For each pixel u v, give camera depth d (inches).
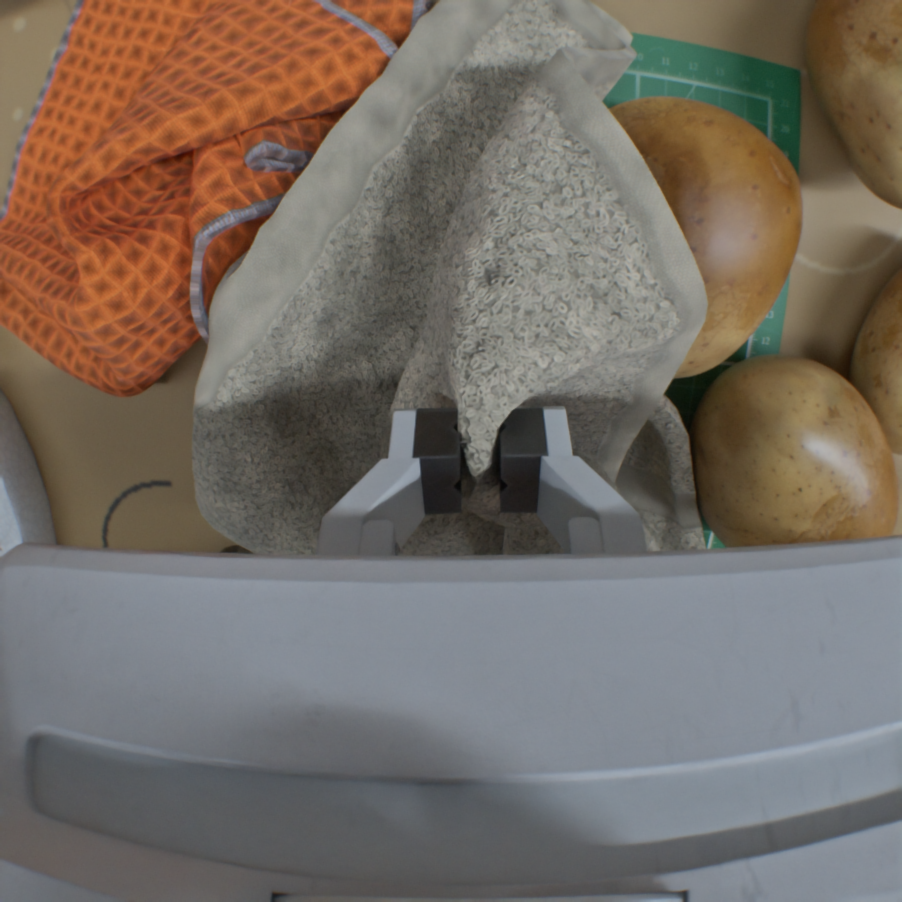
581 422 7.98
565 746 3.35
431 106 7.34
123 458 10.55
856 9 5.20
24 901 2.31
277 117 6.87
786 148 7.84
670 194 6.25
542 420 5.66
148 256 7.17
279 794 3.31
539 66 7.47
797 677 3.46
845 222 8.25
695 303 5.62
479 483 5.70
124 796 3.24
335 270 7.50
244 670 3.76
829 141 7.79
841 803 2.92
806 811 2.94
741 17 7.20
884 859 2.53
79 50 7.68
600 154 5.21
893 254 8.33
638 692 3.53
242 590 4.16
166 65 6.96
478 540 8.80
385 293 8.27
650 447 8.90
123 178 7.68
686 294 5.52
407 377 6.89
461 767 3.31
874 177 6.07
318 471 9.02
